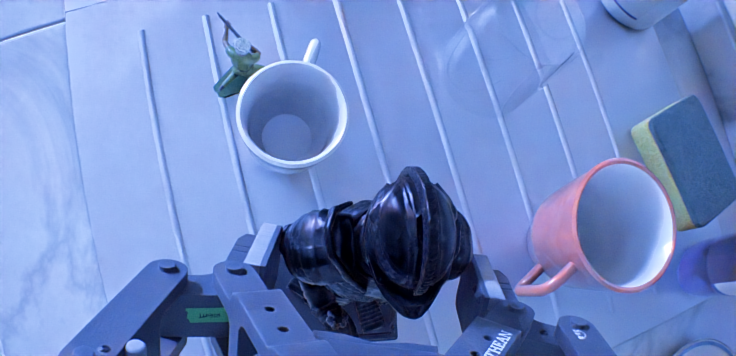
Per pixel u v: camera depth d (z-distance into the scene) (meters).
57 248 0.326
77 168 0.338
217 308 0.155
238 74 0.356
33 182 0.329
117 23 0.359
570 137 0.414
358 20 0.396
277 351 0.113
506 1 0.426
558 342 0.155
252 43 0.376
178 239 0.341
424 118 0.391
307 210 0.363
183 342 0.156
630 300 0.400
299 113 0.363
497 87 0.408
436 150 0.389
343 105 0.319
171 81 0.360
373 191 0.374
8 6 0.345
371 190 0.374
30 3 0.349
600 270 0.363
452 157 0.389
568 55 0.428
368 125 0.382
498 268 0.382
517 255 0.387
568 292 0.390
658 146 0.400
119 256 0.332
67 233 0.329
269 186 0.361
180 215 0.345
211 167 0.355
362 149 0.378
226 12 0.376
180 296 0.150
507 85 0.411
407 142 0.385
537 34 0.426
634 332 0.396
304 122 0.365
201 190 0.351
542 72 0.418
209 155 0.356
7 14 0.344
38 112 0.338
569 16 0.435
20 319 0.311
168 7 0.368
